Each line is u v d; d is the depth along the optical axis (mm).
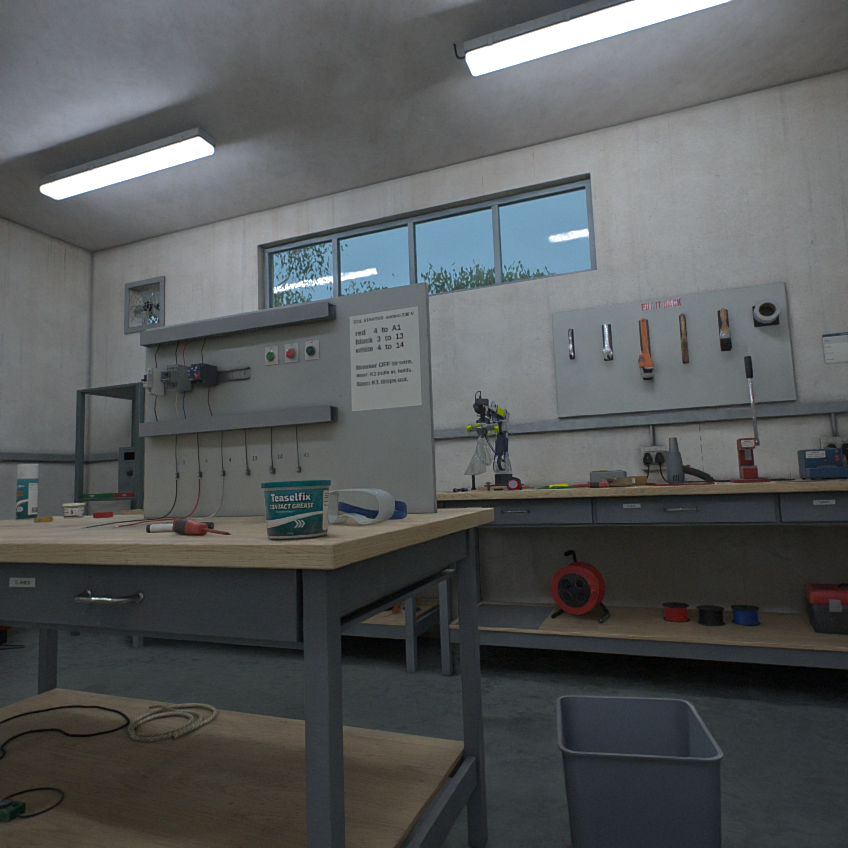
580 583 2874
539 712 2395
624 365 3291
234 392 1780
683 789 1114
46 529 1458
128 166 3401
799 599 2915
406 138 3484
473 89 3068
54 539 1125
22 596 1152
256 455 1732
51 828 1265
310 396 1680
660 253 3287
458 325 3696
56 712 1937
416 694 2649
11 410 4244
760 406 3045
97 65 2792
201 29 2597
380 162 3735
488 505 2869
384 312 1613
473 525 1485
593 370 3351
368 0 2476
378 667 3055
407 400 1567
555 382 3444
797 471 2962
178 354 1873
